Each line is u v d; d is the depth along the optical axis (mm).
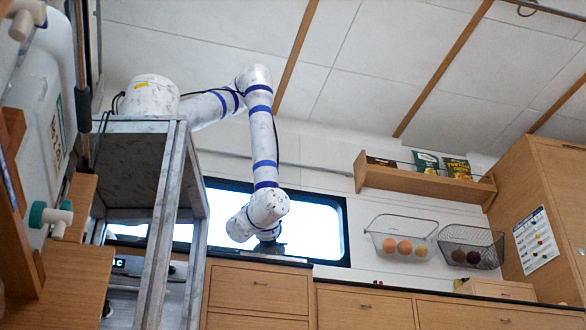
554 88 2714
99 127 1172
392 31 2405
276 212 1670
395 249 2506
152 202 1517
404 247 2517
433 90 2720
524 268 2570
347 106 2816
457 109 2841
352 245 2590
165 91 1494
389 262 2593
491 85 2693
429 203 2890
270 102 1959
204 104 1888
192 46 2471
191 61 2547
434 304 1990
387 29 2396
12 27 434
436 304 1993
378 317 1893
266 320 1661
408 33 2415
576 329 2108
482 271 2722
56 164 834
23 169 660
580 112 2868
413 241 2709
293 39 2440
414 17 2342
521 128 2975
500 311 2056
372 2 2276
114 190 1464
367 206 2756
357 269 2519
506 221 2778
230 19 2345
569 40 2456
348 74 2624
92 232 1488
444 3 2282
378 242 2644
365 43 2462
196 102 1871
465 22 2366
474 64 2574
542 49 2499
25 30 439
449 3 2283
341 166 2865
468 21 2362
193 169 1319
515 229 2683
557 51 2510
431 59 2546
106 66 2572
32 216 721
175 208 1107
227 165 2656
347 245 2577
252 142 1854
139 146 1303
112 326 1518
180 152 1165
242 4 2280
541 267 2468
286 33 2411
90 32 2256
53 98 751
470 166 3150
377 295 1950
